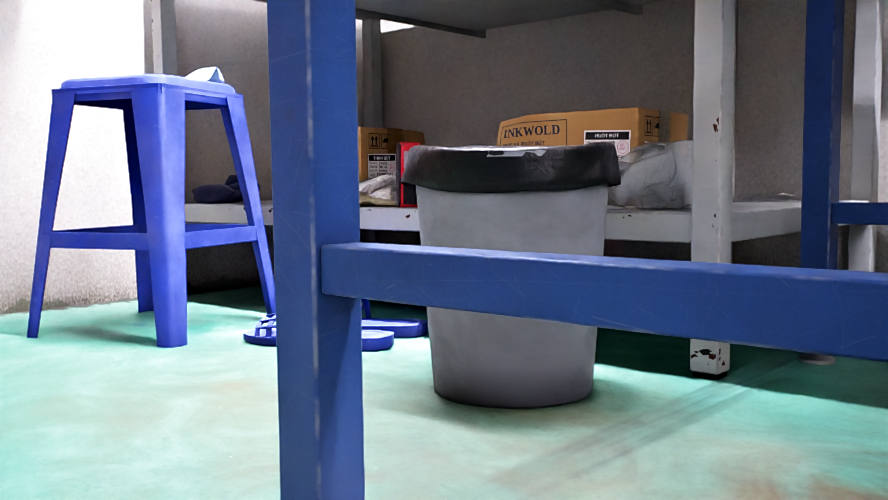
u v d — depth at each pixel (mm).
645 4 1959
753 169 1821
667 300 368
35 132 1836
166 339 1408
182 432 931
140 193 1755
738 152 1840
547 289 409
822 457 825
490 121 2277
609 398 1052
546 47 2144
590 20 2056
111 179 1966
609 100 2037
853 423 937
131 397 1086
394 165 2013
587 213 1004
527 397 1005
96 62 1928
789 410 991
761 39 1792
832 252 1224
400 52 2476
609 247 2064
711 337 356
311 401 525
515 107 2220
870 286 315
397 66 2488
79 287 1922
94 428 951
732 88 1127
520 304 421
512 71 2218
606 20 2028
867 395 1055
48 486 771
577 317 399
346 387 540
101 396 1093
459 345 1020
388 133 1995
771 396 1054
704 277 357
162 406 1040
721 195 1117
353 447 546
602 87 2047
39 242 1512
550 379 1008
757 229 1220
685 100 1911
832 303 324
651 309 374
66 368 1262
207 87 1545
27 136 1824
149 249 1425
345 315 536
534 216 972
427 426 941
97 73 1931
